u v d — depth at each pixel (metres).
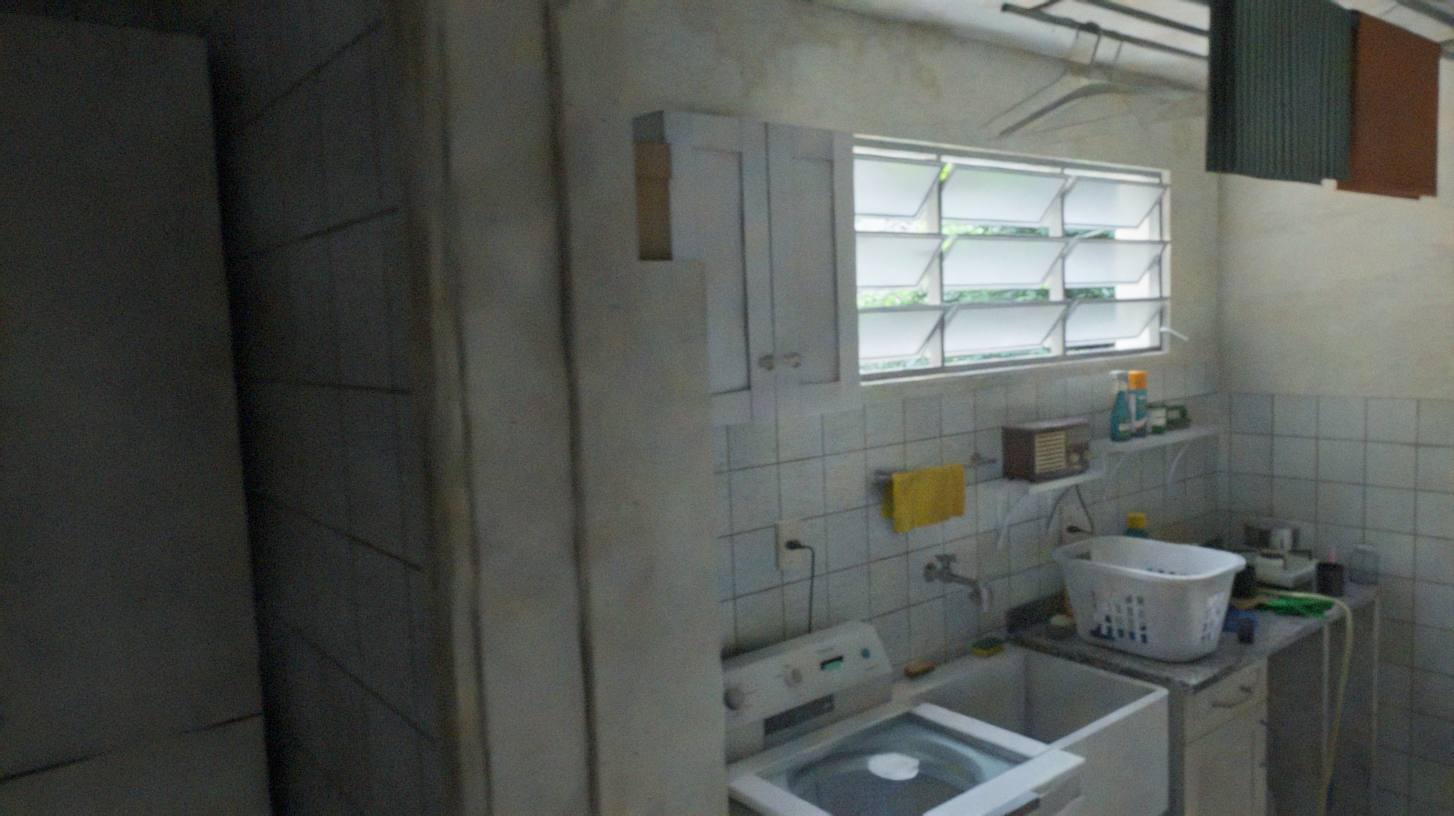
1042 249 3.037
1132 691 2.598
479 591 0.749
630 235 0.826
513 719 0.771
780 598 2.412
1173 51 2.023
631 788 0.843
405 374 0.828
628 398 0.823
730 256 1.948
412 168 0.746
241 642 1.200
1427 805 3.312
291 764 1.261
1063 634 2.869
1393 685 3.360
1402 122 1.984
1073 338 3.293
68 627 1.091
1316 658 3.123
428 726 0.859
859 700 2.319
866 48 2.515
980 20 2.600
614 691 0.813
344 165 0.902
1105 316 3.303
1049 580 3.110
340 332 0.953
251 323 1.223
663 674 1.656
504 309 0.751
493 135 0.739
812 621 2.482
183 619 1.160
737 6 2.256
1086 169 3.187
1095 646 2.826
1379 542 3.355
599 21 0.790
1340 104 1.785
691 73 2.186
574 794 0.808
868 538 2.594
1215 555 2.837
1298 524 3.454
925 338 2.794
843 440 2.520
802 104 2.391
